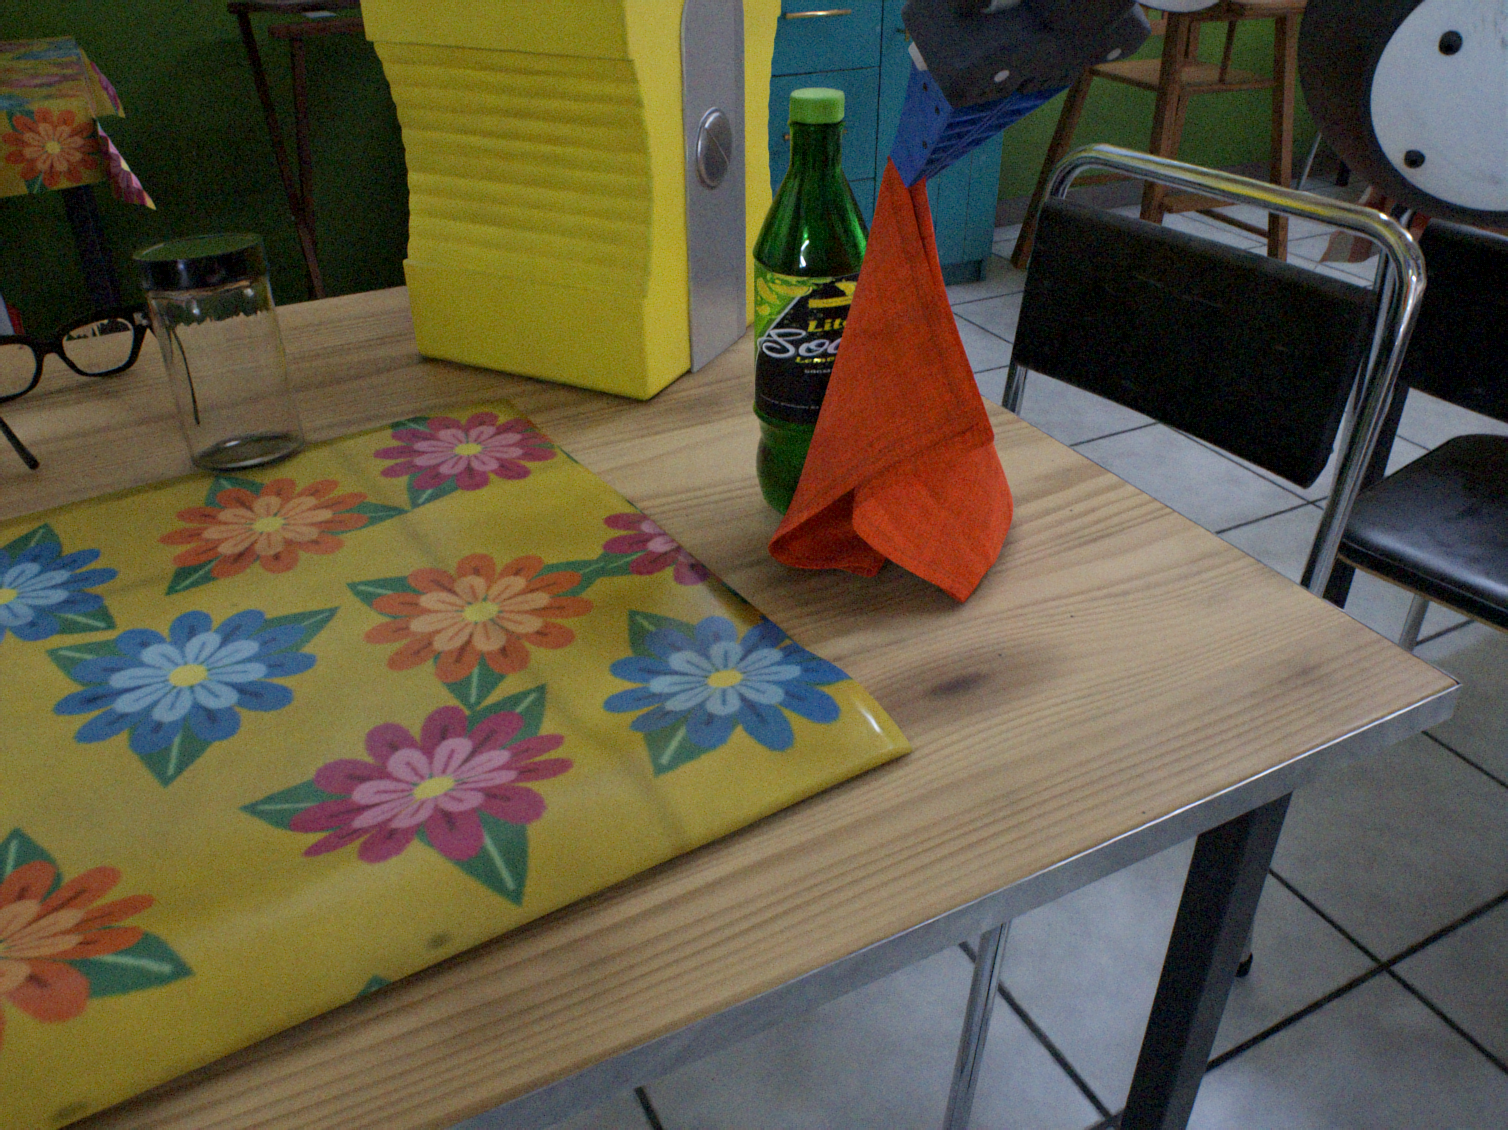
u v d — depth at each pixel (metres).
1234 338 1.028
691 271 0.836
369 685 0.556
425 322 0.882
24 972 0.392
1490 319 1.083
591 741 0.511
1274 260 0.993
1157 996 0.719
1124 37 0.458
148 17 2.493
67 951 0.403
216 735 0.526
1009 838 0.477
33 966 0.396
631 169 0.767
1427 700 0.552
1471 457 1.413
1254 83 2.921
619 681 0.558
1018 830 0.481
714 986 0.417
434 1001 0.411
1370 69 0.284
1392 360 0.941
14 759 0.512
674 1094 1.212
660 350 0.827
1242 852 0.626
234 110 2.651
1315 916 1.406
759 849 0.473
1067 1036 1.269
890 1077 1.228
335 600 0.617
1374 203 1.538
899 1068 1.237
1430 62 0.273
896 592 0.629
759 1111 1.196
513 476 0.733
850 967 0.432
